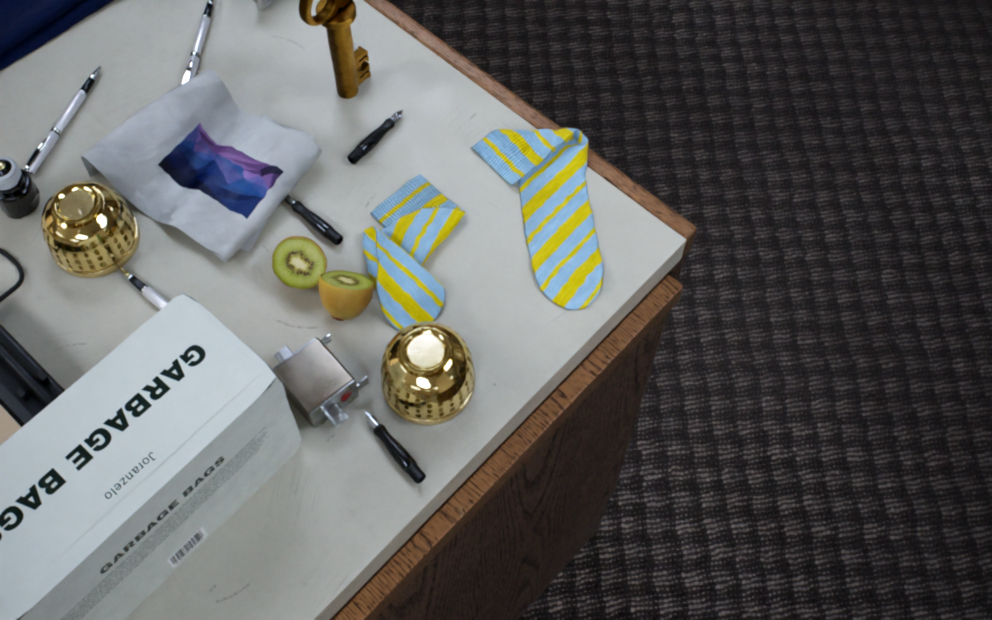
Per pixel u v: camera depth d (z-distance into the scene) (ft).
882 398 5.744
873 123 6.587
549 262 3.191
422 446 2.938
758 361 5.840
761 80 6.737
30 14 3.581
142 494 2.449
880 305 6.004
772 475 5.542
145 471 2.473
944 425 5.675
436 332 2.890
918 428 5.666
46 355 3.058
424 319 3.108
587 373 3.166
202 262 3.202
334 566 2.785
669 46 6.860
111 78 3.520
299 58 3.564
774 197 6.333
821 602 5.244
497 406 2.994
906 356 5.860
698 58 6.816
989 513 5.456
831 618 5.209
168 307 2.669
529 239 3.236
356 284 3.050
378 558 2.824
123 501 2.441
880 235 6.216
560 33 6.904
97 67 3.541
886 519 5.438
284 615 2.727
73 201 3.083
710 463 5.570
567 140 3.359
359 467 2.910
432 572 3.356
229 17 3.644
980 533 5.407
